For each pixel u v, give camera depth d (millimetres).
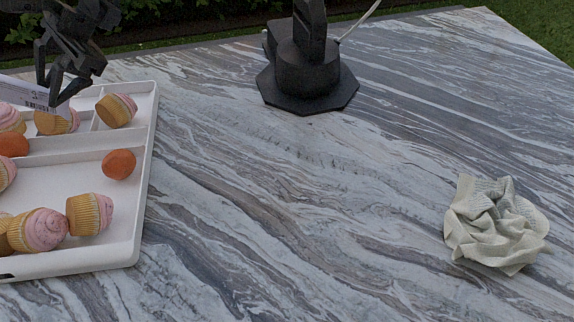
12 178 618
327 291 510
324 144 700
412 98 792
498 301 502
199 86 820
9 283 518
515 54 906
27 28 2120
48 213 521
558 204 608
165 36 2339
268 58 889
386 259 542
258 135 716
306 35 709
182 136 714
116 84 777
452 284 517
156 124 737
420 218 590
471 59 892
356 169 658
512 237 555
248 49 921
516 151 688
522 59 892
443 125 736
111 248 522
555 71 859
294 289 512
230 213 596
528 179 644
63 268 513
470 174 651
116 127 704
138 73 852
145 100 781
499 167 662
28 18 2114
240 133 720
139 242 553
